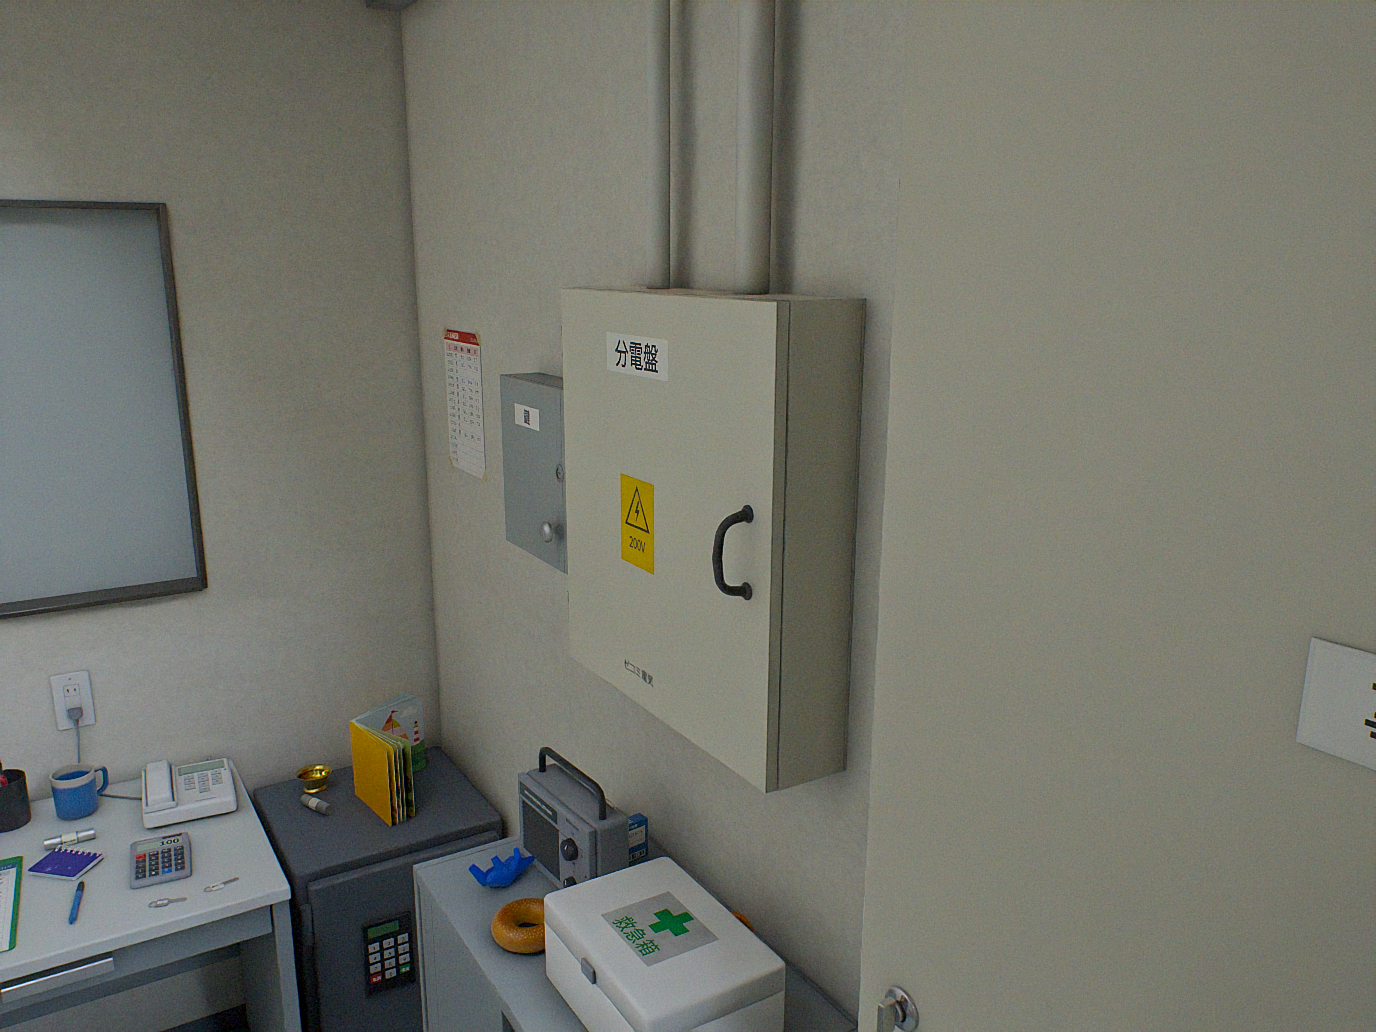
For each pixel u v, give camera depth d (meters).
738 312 1.175
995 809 0.886
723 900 1.607
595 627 1.586
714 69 1.362
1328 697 0.646
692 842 1.666
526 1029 1.333
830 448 1.192
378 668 2.597
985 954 0.917
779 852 1.460
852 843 1.319
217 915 1.892
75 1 2.012
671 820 1.716
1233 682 0.698
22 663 2.196
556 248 1.812
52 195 2.056
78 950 1.782
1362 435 0.614
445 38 2.115
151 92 2.105
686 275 1.478
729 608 1.266
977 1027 0.937
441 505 2.494
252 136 2.214
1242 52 0.641
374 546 2.529
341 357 2.399
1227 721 0.705
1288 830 0.681
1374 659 0.622
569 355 1.546
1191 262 0.685
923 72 0.846
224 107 2.177
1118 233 0.724
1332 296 0.617
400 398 2.488
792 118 1.243
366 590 2.541
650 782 1.763
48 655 2.217
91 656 2.260
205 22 2.128
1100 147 0.727
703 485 1.281
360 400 2.441
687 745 1.641
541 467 1.792
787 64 1.239
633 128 1.549
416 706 2.526
